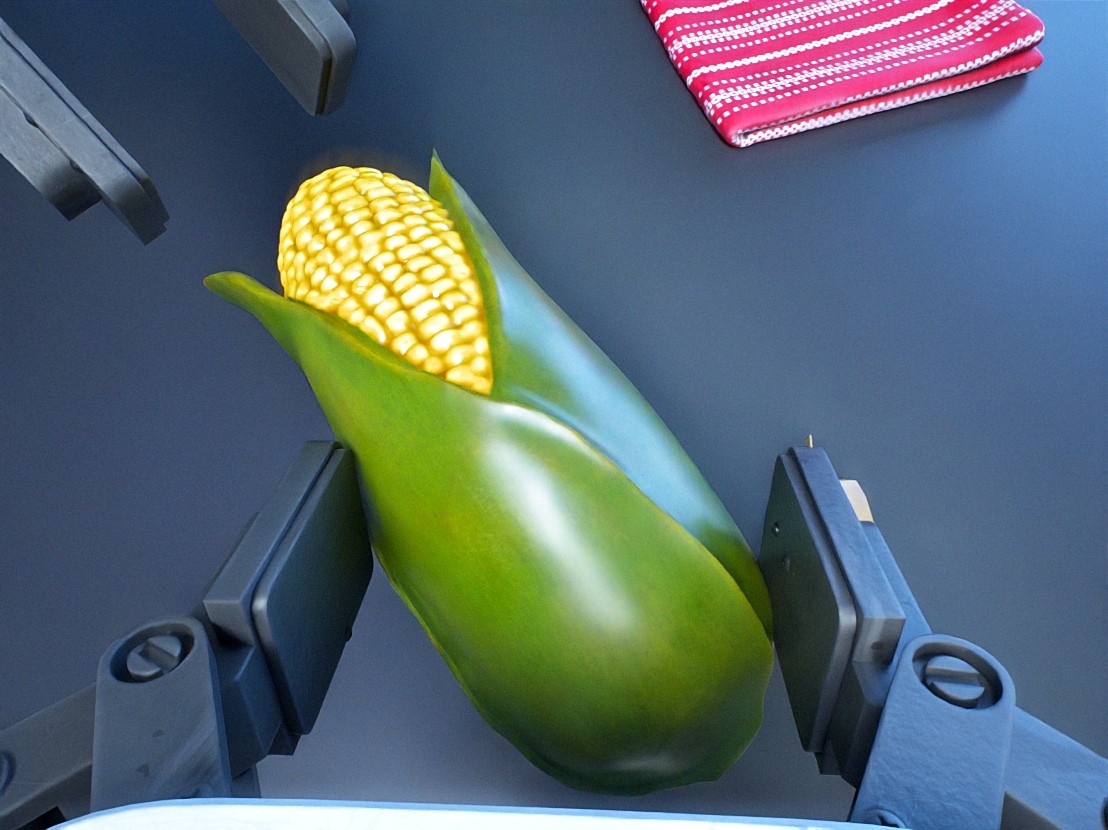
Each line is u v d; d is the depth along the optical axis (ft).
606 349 0.974
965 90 1.160
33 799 0.252
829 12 1.238
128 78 1.405
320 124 1.275
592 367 0.418
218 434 0.965
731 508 0.843
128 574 0.875
